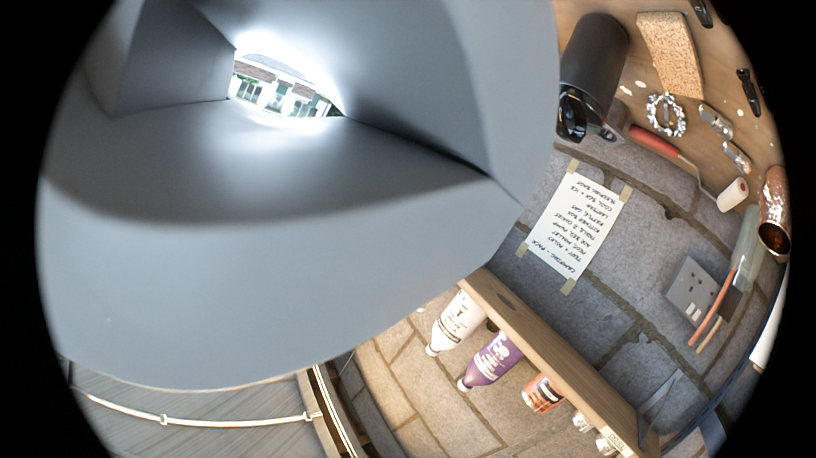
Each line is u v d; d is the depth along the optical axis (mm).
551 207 436
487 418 424
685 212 207
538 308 420
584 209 379
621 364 254
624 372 243
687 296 170
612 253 324
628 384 226
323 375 657
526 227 477
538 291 429
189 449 188
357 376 862
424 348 628
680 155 180
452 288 600
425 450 518
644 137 232
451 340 441
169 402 265
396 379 686
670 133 175
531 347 281
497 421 403
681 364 149
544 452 287
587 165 382
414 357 649
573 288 373
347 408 941
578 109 157
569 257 390
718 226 139
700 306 142
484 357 378
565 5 137
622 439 120
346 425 521
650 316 238
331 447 478
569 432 272
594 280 343
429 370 595
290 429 488
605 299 318
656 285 242
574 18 149
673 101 128
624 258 304
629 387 222
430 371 592
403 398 643
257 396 527
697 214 184
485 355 378
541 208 456
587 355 314
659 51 79
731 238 108
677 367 154
